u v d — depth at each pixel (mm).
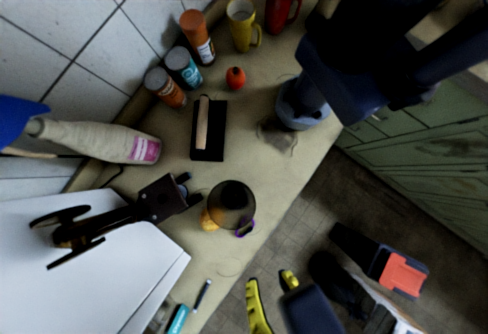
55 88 204
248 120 353
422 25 361
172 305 238
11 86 169
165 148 354
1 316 112
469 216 804
